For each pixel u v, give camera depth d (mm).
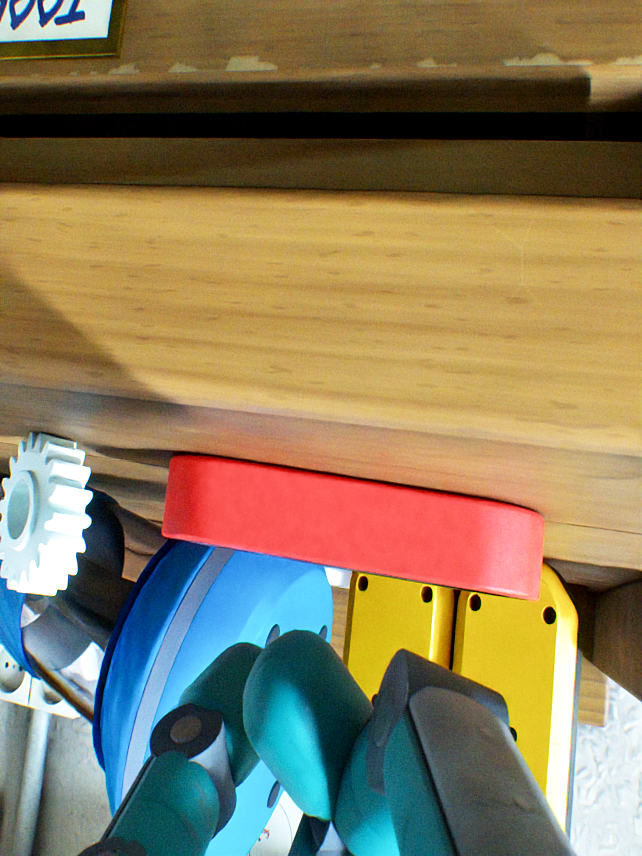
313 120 373
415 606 421
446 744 101
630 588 451
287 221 156
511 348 140
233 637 316
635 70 172
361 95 197
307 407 151
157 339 160
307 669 138
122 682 323
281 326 153
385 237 150
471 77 183
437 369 143
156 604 327
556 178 191
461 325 143
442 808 92
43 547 240
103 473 368
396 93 193
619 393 134
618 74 173
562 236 140
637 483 163
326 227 153
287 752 136
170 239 162
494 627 400
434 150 201
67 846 821
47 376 168
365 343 148
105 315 164
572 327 138
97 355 163
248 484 228
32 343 168
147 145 225
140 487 412
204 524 228
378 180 204
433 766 98
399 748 110
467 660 404
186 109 216
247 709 141
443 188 199
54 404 194
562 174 191
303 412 152
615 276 137
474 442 151
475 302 143
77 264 168
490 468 175
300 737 136
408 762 106
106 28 210
